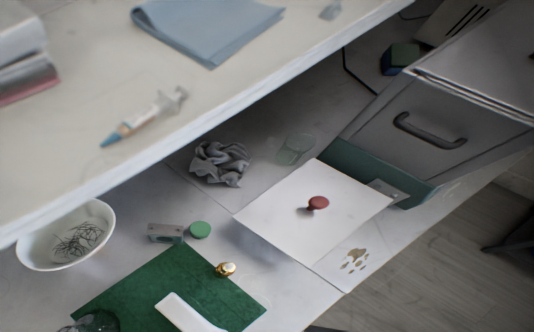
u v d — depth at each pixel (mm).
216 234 584
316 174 528
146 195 626
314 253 465
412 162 497
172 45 331
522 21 432
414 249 1441
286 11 351
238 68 317
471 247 1442
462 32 438
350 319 1308
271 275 546
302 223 487
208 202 616
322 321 1304
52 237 561
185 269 549
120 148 276
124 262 561
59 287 543
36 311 526
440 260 1417
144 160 274
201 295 528
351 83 748
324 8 351
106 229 580
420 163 489
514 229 1477
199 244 575
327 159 611
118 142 279
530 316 1313
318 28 338
